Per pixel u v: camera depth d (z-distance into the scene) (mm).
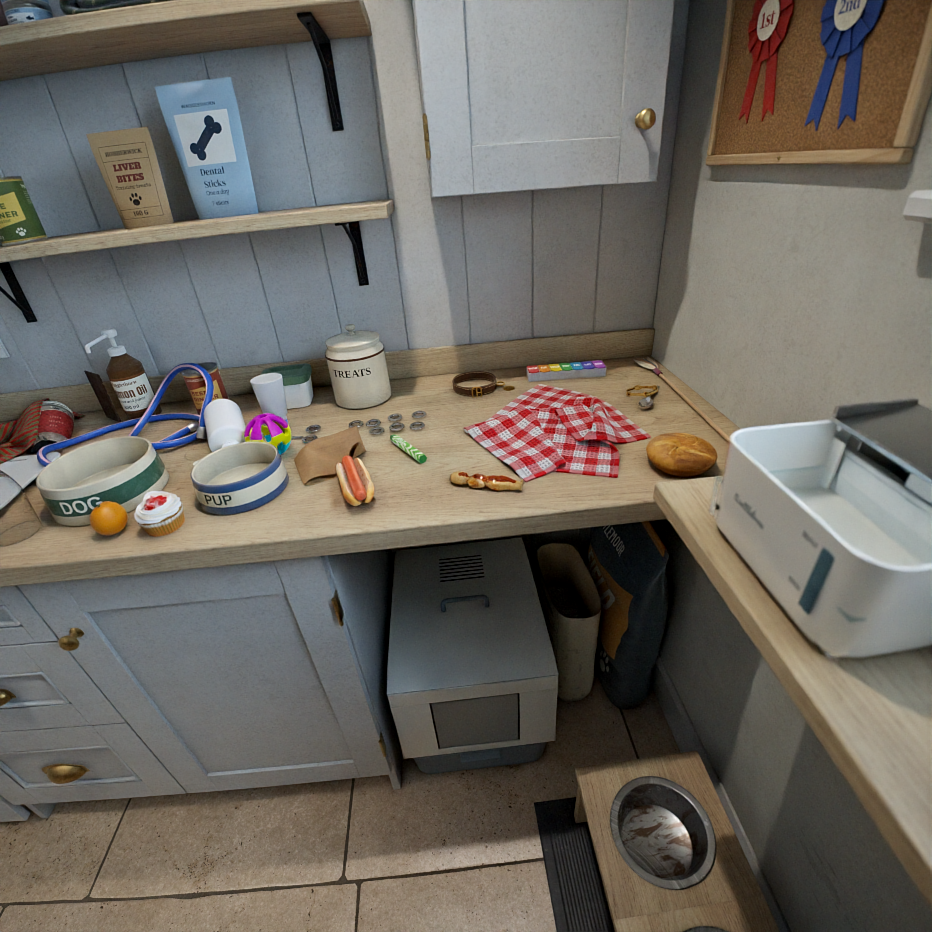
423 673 1049
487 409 1012
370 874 1057
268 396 946
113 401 1164
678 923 769
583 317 1167
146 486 792
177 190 954
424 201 1006
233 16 680
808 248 663
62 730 945
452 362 1186
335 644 862
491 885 1026
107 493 744
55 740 962
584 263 1100
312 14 709
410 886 1033
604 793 953
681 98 937
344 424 999
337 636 851
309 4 671
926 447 398
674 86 928
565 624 1196
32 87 839
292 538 691
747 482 423
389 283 1089
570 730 1312
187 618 810
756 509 415
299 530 705
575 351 1197
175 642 840
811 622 361
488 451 863
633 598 1124
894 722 313
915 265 509
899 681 337
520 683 1023
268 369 1097
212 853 1106
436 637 1129
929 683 333
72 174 920
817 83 594
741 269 821
